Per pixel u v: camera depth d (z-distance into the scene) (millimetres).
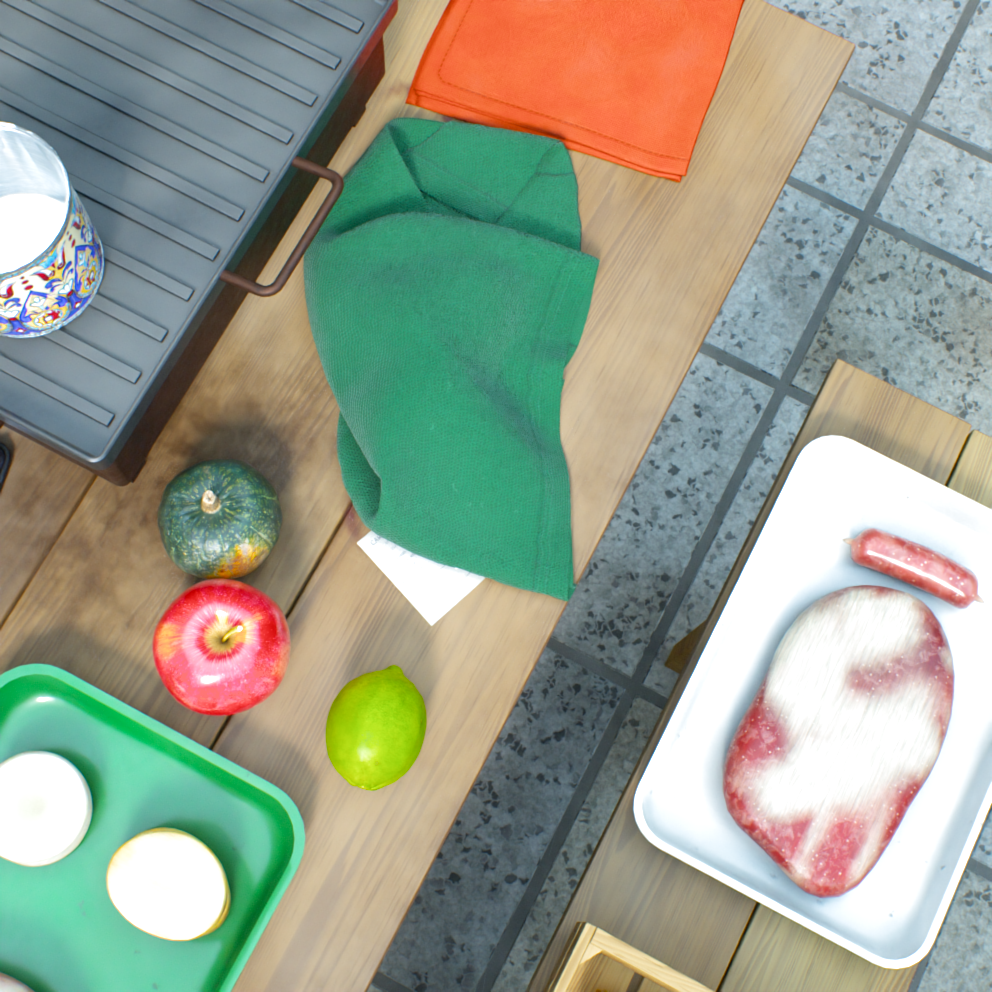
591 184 978
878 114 1841
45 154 772
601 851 1144
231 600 821
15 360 814
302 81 869
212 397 926
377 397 885
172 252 835
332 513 909
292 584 896
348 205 951
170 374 841
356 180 951
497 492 894
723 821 1151
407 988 1536
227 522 853
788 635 1164
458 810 863
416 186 958
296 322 943
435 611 894
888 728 1138
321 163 913
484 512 896
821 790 1123
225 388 929
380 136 952
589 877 1138
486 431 892
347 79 858
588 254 947
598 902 1133
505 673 886
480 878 1568
